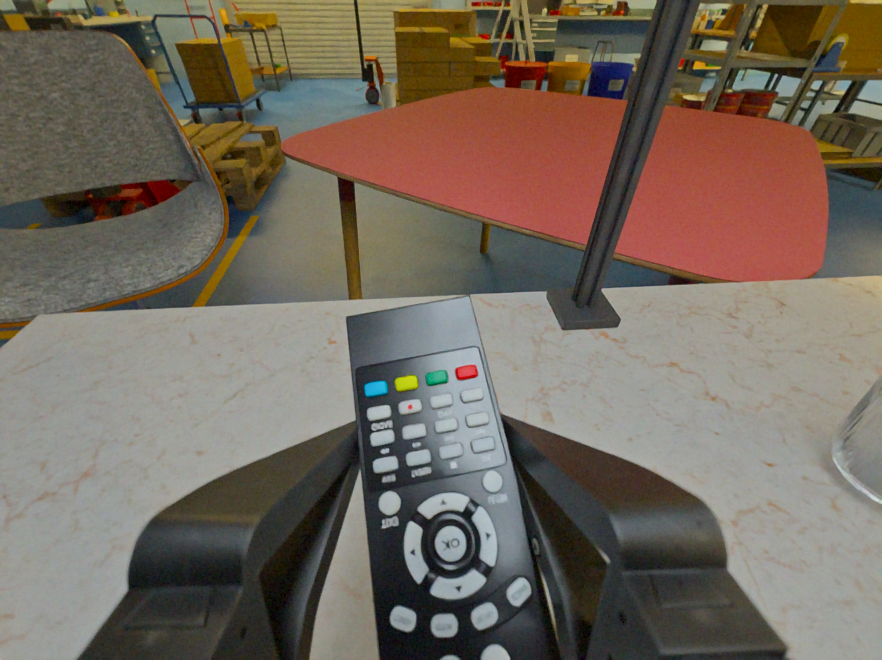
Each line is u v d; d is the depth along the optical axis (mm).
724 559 65
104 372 336
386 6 5933
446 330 142
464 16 4058
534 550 106
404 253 2028
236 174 2276
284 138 3677
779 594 214
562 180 784
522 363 348
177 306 1664
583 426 297
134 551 63
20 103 967
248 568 64
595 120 1183
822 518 245
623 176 303
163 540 64
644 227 623
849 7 2135
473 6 5793
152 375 334
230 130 2732
